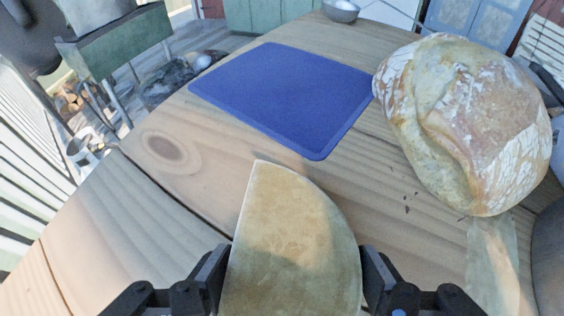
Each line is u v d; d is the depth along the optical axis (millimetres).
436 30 1361
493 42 1098
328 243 101
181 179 158
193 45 2173
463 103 101
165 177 159
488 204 101
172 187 153
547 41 841
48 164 587
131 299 53
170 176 160
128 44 617
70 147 613
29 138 602
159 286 107
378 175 159
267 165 129
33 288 83
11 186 285
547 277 75
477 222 128
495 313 82
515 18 861
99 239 121
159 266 115
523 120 85
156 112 212
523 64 225
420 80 133
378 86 187
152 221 135
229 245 106
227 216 140
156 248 122
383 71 179
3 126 369
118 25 539
